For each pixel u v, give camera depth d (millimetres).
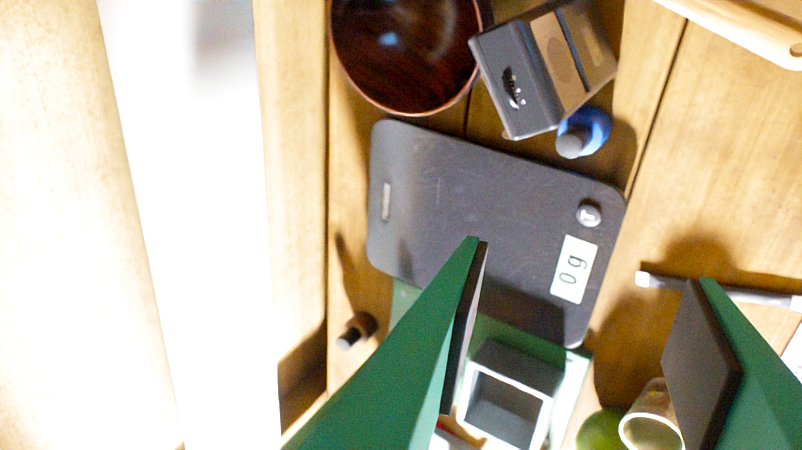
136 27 379
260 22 526
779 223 417
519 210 499
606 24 416
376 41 472
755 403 83
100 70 416
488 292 557
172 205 454
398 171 547
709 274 459
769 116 390
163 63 402
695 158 426
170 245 475
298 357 798
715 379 93
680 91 411
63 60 392
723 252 446
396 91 466
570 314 520
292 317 749
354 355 736
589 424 539
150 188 453
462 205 527
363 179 598
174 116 426
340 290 694
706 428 93
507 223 511
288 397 801
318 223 722
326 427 66
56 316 458
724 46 385
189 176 458
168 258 485
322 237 741
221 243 516
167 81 410
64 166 419
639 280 487
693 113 413
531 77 336
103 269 479
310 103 626
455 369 99
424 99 456
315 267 753
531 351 570
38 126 394
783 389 83
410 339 85
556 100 340
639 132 438
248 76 472
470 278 107
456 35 462
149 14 380
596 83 381
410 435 66
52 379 476
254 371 633
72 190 431
